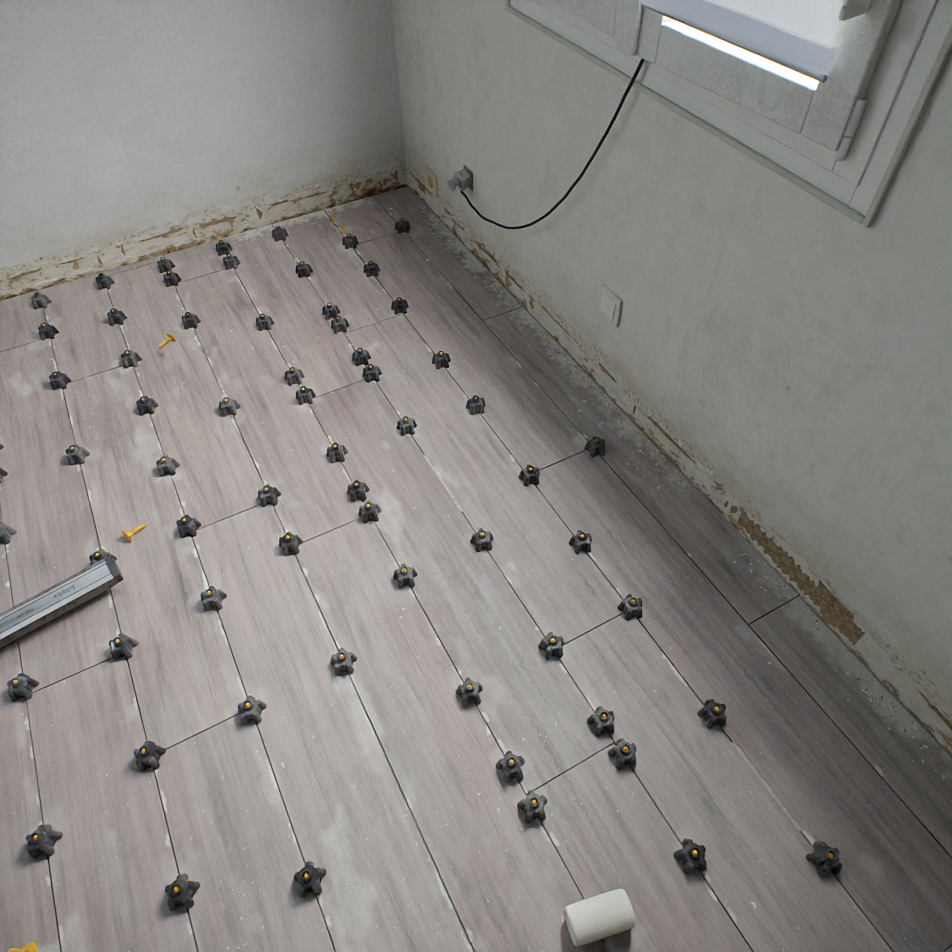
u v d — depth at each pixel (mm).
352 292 2320
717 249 1404
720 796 1315
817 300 1235
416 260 2432
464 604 1579
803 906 1201
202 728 1408
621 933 1179
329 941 1177
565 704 1430
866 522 1328
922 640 1315
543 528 1708
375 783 1338
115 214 2314
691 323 1561
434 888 1225
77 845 1275
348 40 2296
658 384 1763
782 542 1568
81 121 2091
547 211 1919
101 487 1807
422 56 2231
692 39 1187
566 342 2100
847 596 1449
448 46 2058
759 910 1198
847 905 1201
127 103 2117
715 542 1676
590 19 1403
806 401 1347
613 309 1792
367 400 1997
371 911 1204
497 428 1921
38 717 1426
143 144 2213
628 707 1425
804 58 1010
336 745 1384
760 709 1419
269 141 2393
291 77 2289
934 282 1036
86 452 1866
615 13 1330
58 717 1426
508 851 1261
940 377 1084
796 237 1224
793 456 1435
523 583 1611
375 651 1509
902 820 1284
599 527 1708
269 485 1768
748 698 1433
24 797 1329
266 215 2564
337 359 2110
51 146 2098
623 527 1707
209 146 2312
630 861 1248
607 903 1158
